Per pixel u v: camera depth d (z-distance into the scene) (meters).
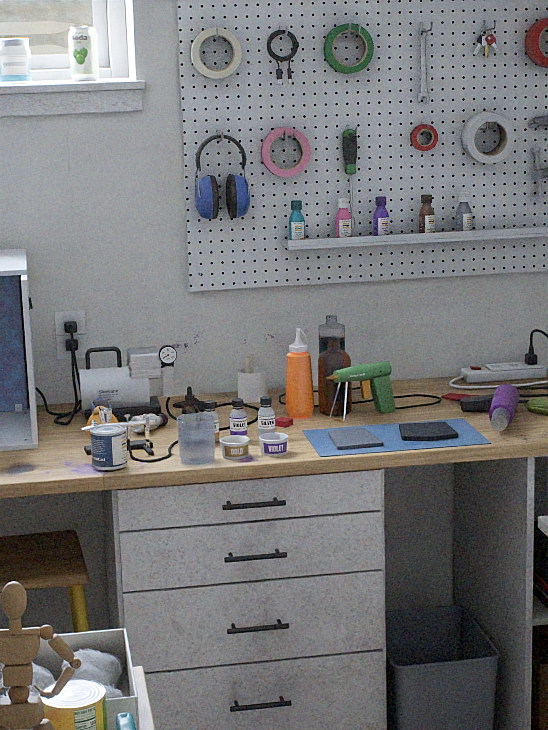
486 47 3.384
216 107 3.324
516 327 3.589
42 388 3.420
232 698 3.041
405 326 3.539
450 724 3.238
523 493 3.097
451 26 3.375
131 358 3.222
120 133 3.321
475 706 3.237
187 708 3.028
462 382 3.508
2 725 1.543
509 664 3.271
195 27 3.276
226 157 3.353
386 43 3.358
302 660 3.049
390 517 3.642
